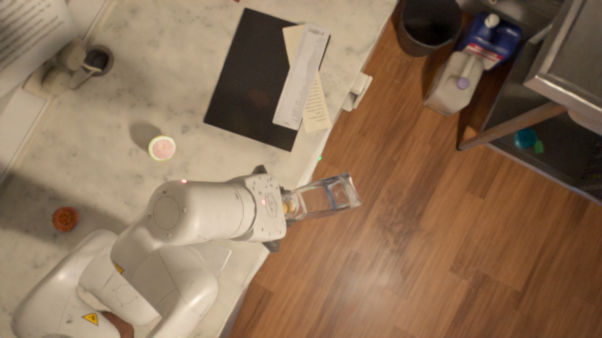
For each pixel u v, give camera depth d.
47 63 0.895
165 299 0.504
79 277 0.723
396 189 1.953
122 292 0.711
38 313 0.666
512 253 1.928
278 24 1.083
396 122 1.978
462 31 1.963
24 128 0.948
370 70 1.999
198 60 1.079
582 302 1.910
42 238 1.042
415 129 1.976
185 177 1.054
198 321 0.532
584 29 1.093
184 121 1.066
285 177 1.054
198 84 1.074
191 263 0.528
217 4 1.091
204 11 1.090
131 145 1.061
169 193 0.512
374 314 1.906
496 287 1.916
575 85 1.081
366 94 1.989
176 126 1.065
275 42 1.079
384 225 1.939
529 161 1.701
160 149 1.025
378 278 1.919
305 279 1.919
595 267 1.923
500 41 1.786
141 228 0.530
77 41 0.959
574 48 1.089
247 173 1.055
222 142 1.061
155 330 0.491
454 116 1.981
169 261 0.521
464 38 1.846
